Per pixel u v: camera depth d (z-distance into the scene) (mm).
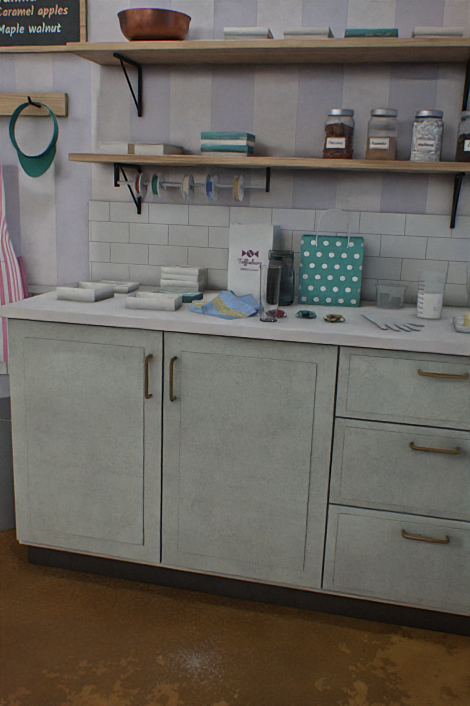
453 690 1828
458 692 1821
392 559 1981
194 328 1952
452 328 1971
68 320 2040
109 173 2559
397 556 1976
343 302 2277
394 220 2351
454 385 1834
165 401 2044
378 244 2380
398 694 1808
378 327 1948
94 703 1741
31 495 2224
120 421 2090
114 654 1927
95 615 2099
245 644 1989
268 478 2017
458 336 1862
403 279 2386
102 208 2587
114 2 2420
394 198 2343
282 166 2168
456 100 2232
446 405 1850
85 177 2585
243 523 2067
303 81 2330
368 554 1995
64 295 2216
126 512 2154
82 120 2540
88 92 2512
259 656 1940
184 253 2550
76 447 2146
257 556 2080
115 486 2143
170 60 2336
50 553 2344
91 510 2183
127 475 2125
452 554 1936
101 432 2114
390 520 1957
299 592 2155
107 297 2270
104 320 2012
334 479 1973
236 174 2450
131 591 2230
